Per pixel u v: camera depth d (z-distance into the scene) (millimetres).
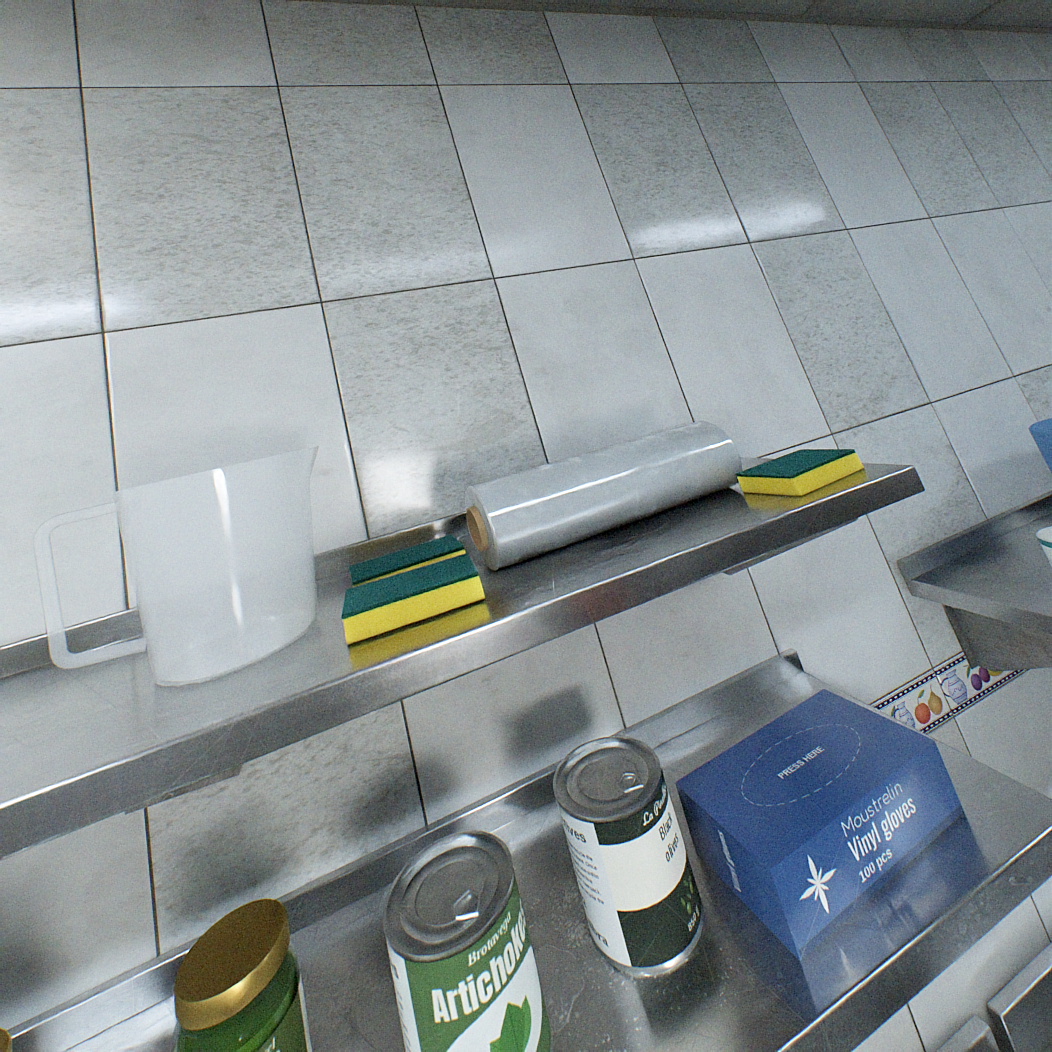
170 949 494
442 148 864
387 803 573
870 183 1138
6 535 557
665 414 820
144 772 306
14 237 650
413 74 897
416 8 946
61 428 600
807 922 405
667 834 443
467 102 909
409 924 383
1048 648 731
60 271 652
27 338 620
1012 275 1170
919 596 820
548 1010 399
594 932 436
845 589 808
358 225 780
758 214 1015
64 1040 451
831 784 473
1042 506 956
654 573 426
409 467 691
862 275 1039
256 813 541
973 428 989
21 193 668
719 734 649
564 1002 402
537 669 655
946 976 671
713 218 980
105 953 482
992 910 414
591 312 842
